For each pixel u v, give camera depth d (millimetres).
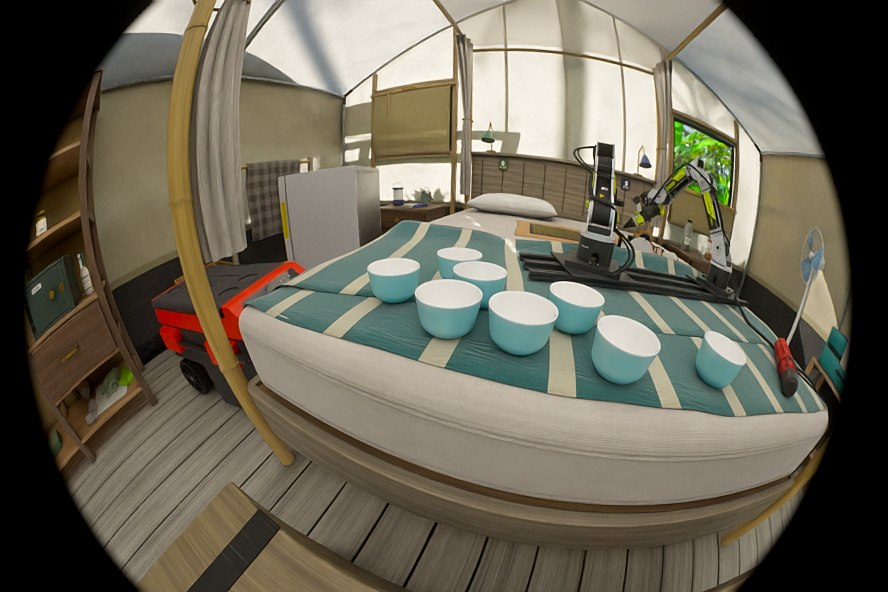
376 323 384
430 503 353
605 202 502
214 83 224
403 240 853
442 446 304
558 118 1535
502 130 1754
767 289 860
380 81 1853
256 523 170
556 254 650
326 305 432
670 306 448
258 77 1080
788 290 577
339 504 546
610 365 241
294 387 405
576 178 1627
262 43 798
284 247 1984
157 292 945
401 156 2114
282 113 1487
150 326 907
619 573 277
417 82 1773
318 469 641
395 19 1134
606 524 237
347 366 320
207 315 380
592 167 1510
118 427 415
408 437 324
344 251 1256
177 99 175
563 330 352
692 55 538
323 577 136
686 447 173
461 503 314
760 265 952
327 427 445
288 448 689
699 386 222
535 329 275
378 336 353
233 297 618
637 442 200
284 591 105
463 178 1837
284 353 365
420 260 657
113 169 413
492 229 1107
